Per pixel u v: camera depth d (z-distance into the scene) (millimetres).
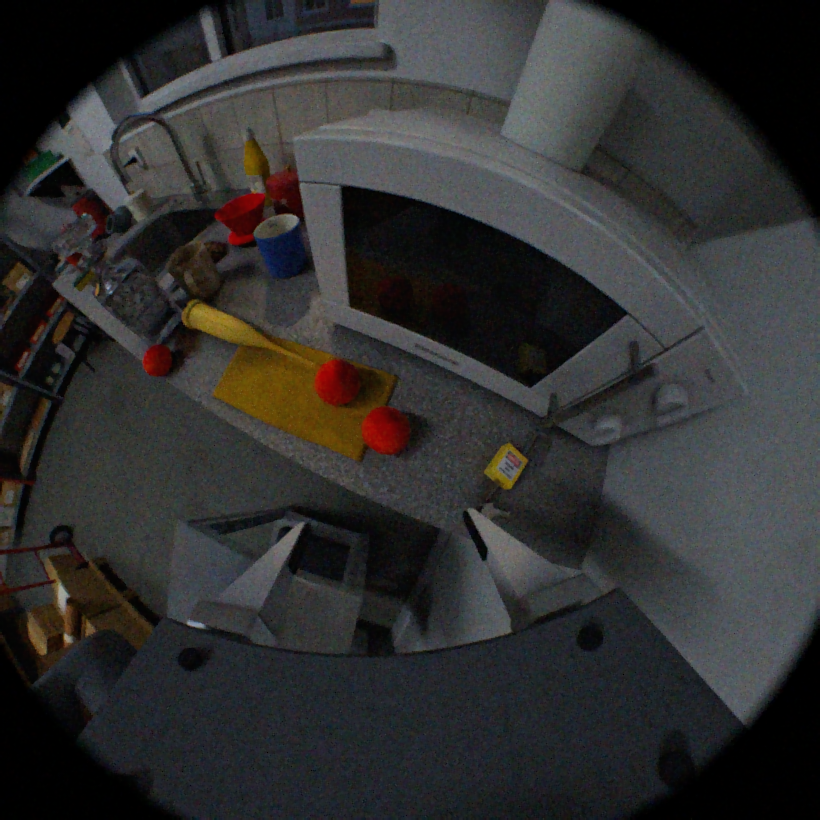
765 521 67
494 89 158
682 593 125
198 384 303
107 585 625
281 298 358
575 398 257
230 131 273
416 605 892
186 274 260
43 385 790
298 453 297
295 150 105
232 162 372
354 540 947
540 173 103
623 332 148
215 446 1108
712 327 97
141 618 631
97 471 901
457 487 308
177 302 338
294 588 358
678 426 225
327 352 338
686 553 146
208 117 218
